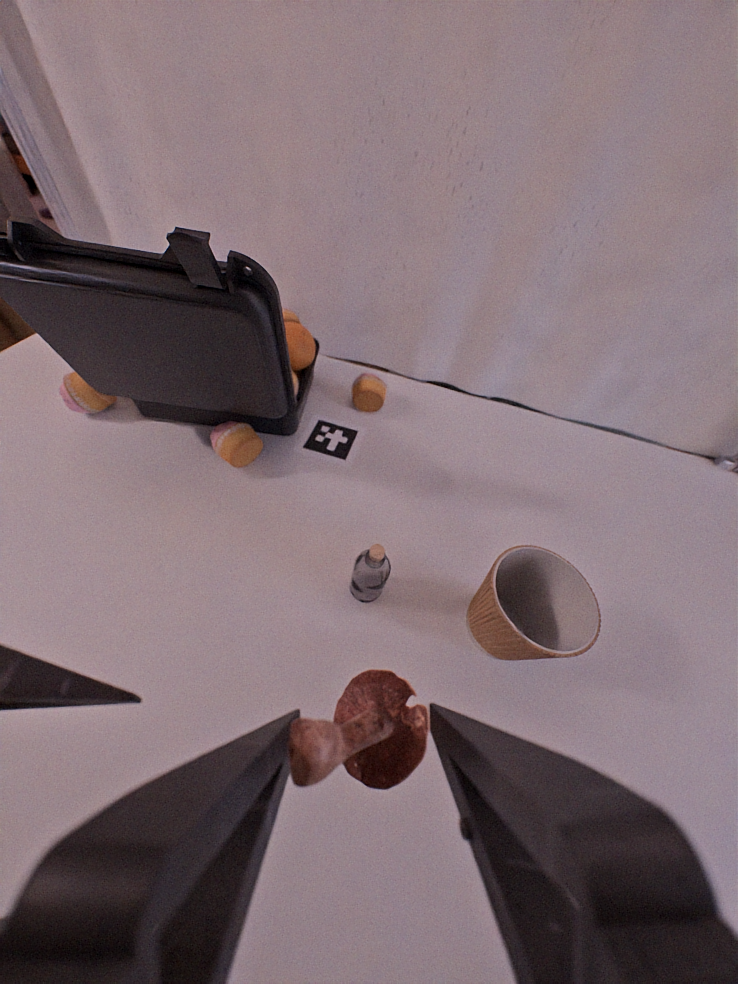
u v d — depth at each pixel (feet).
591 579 1.461
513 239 1.558
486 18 1.108
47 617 1.102
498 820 0.276
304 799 0.917
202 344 1.064
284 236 1.784
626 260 1.511
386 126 1.377
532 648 0.902
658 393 1.933
